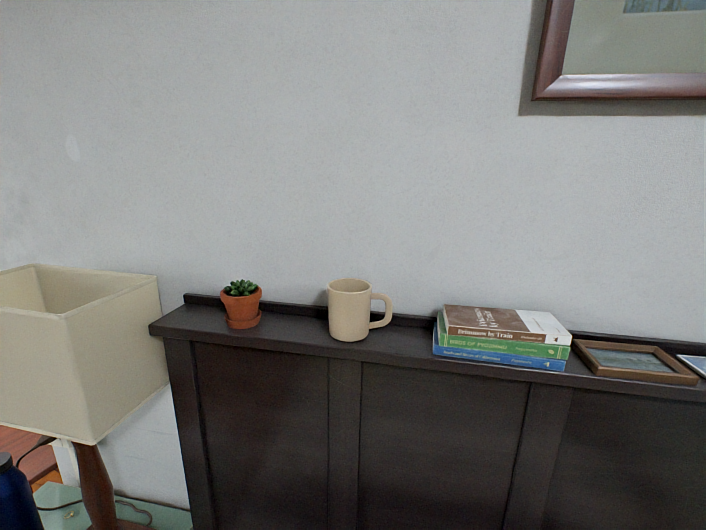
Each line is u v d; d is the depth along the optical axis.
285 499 0.725
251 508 0.752
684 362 0.539
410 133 0.560
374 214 0.609
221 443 0.713
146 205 0.688
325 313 0.666
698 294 0.550
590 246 0.559
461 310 0.579
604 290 0.574
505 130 0.534
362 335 0.583
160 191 0.673
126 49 0.606
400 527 0.688
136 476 0.930
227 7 0.557
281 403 0.654
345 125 0.575
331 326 0.585
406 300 0.644
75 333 0.508
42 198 0.729
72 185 0.706
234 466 0.725
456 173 0.565
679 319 0.566
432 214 0.590
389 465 0.648
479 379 0.564
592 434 0.555
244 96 0.592
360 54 0.541
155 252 0.716
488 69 0.515
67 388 0.526
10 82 0.666
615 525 0.595
